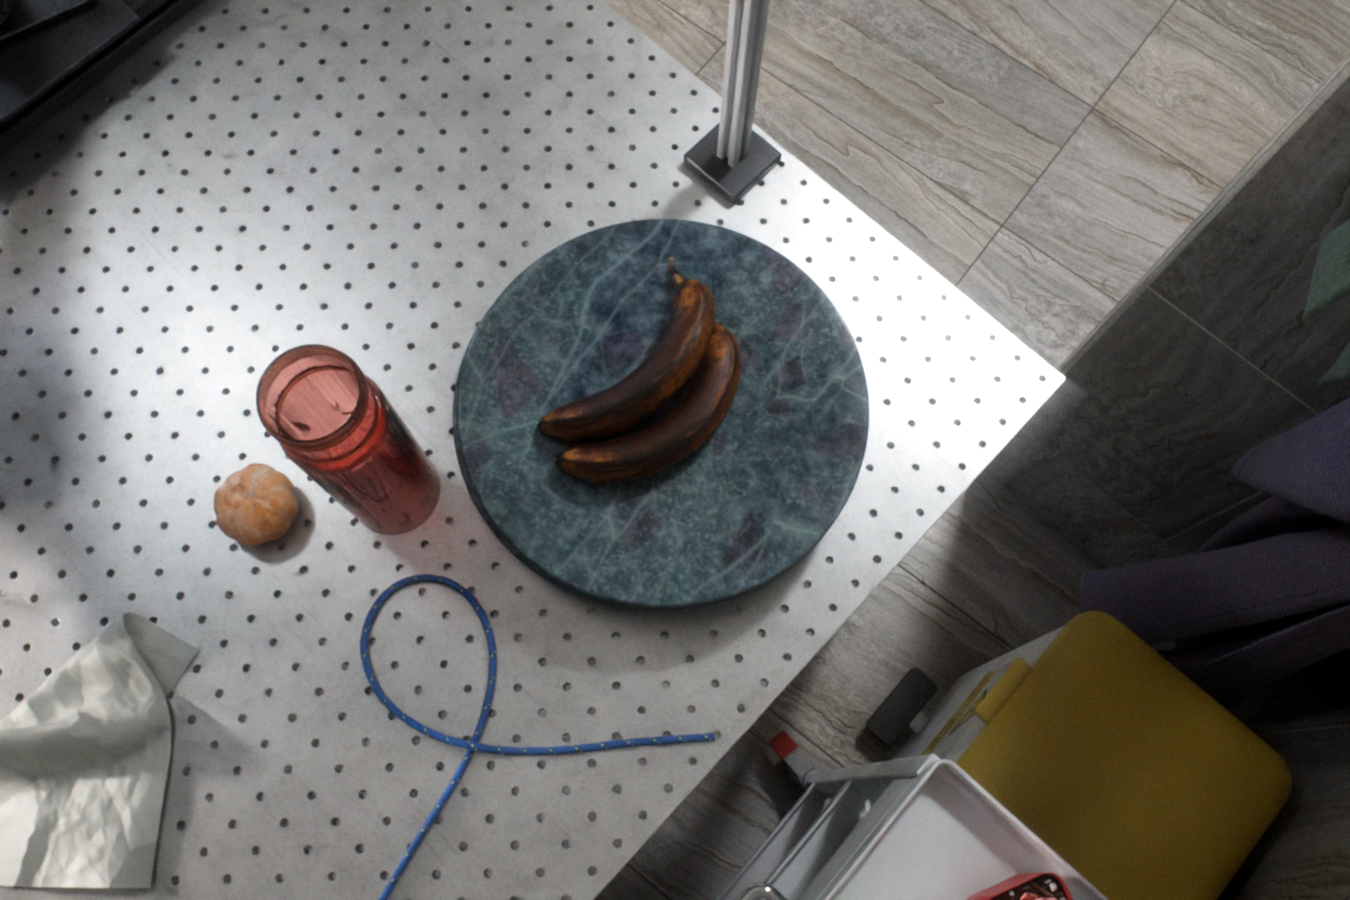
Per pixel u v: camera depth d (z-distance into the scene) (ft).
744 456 2.689
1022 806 3.781
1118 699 3.891
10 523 2.807
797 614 2.754
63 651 2.711
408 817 2.601
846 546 2.808
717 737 2.701
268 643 2.721
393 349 2.960
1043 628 5.664
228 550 2.791
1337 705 4.234
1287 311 3.453
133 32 3.194
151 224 3.067
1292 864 3.660
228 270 3.026
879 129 6.551
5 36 3.033
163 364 2.941
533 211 3.089
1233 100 6.634
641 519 2.638
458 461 2.776
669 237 2.868
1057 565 5.764
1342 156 2.898
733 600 2.763
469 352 2.765
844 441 2.703
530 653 2.719
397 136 3.158
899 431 2.902
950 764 2.778
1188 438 4.343
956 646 5.632
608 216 3.087
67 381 2.924
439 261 3.040
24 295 2.998
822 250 3.060
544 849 2.582
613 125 3.176
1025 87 6.649
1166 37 6.766
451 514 2.824
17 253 3.036
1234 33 6.779
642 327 2.790
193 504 2.865
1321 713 4.300
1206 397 4.068
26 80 3.027
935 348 2.975
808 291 2.825
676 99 3.204
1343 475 3.164
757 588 2.813
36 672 2.695
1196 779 3.811
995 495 5.876
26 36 3.065
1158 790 3.797
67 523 2.808
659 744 2.656
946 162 6.488
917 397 2.931
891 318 3.000
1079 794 3.791
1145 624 4.606
